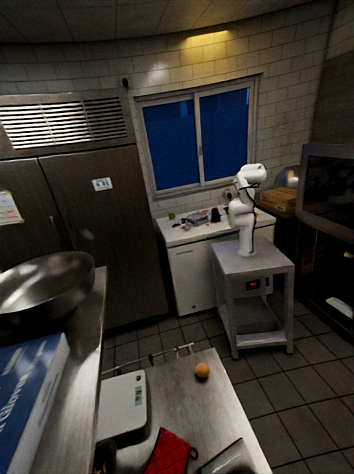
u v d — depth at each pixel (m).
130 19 1.764
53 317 0.557
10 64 2.039
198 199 2.740
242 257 1.799
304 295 2.294
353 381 1.794
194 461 0.779
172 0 1.609
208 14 1.939
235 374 1.884
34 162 1.630
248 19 2.242
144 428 0.863
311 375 1.837
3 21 1.648
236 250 1.899
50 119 1.560
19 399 0.408
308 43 2.409
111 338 2.346
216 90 2.451
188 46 2.210
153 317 2.493
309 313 2.305
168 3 1.636
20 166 1.626
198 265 2.205
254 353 2.010
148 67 2.200
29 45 2.021
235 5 1.902
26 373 0.445
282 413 1.658
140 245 2.000
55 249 1.870
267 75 2.424
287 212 2.215
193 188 2.780
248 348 1.932
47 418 0.426
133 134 1.678
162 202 2.666
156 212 2.696
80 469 0.365
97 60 2.118
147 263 2.078
